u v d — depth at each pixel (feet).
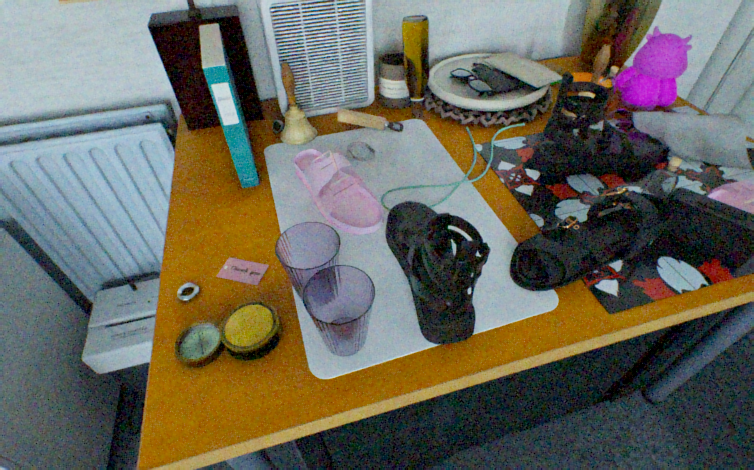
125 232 3.342
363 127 3.005
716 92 4.515
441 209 2.350
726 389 3.995
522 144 2.800
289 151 2.790
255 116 3.070
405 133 2.927
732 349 4.292
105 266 3.527
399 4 3.201
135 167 2.976
